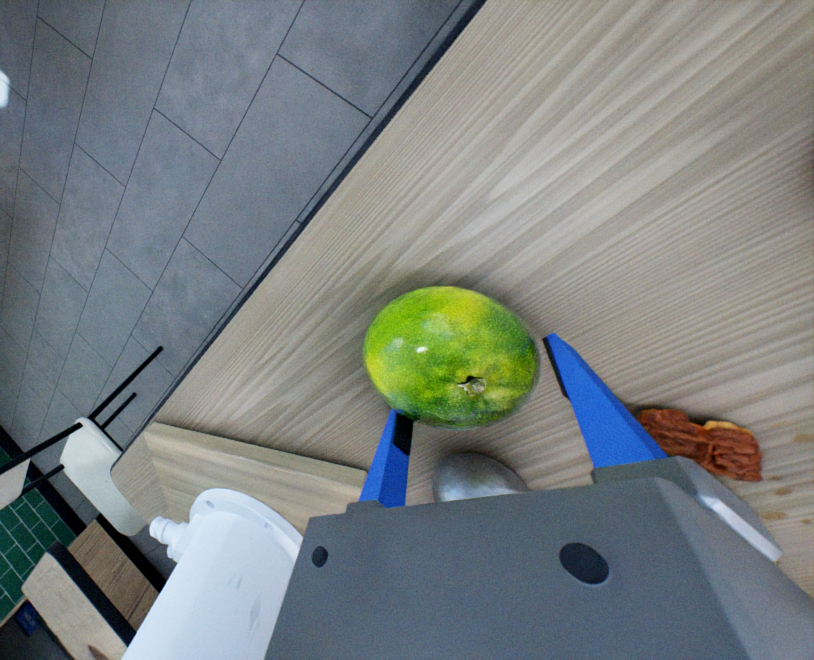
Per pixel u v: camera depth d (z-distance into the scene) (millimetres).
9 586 2239
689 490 63
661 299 126
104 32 1027
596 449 82
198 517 295
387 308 147
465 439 182
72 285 1592
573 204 129
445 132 141
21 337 2069
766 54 98
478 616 62
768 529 133
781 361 117
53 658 2102
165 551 2105
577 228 131
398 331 134
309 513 239
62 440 2313
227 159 970
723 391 126
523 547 65
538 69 121
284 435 249
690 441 128
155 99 1019
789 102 99
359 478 216
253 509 255
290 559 251
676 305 125
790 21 94
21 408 2493
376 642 73
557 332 145
